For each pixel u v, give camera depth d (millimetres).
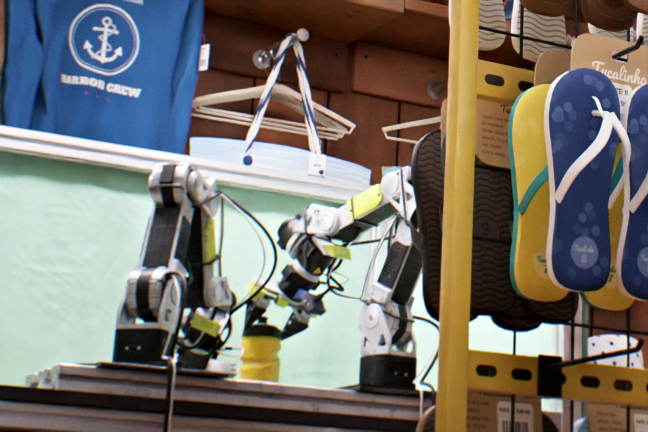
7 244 3328
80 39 3798
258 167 3966
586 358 1731
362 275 3727
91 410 2554
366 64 4418
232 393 2688
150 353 2667
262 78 4261
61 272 3368
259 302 3059
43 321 3326
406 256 2948
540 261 1754
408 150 4441
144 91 3839
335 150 4325
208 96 4024
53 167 3420
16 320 3299
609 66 1782
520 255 1743
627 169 1758
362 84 4395
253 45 4255
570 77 1734
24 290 3323
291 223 3126
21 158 3389
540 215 1765
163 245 2789
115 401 2567
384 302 2931
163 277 2730
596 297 1783
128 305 2722
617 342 4360
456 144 1800
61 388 2541
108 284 3416
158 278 2723
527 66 4604
